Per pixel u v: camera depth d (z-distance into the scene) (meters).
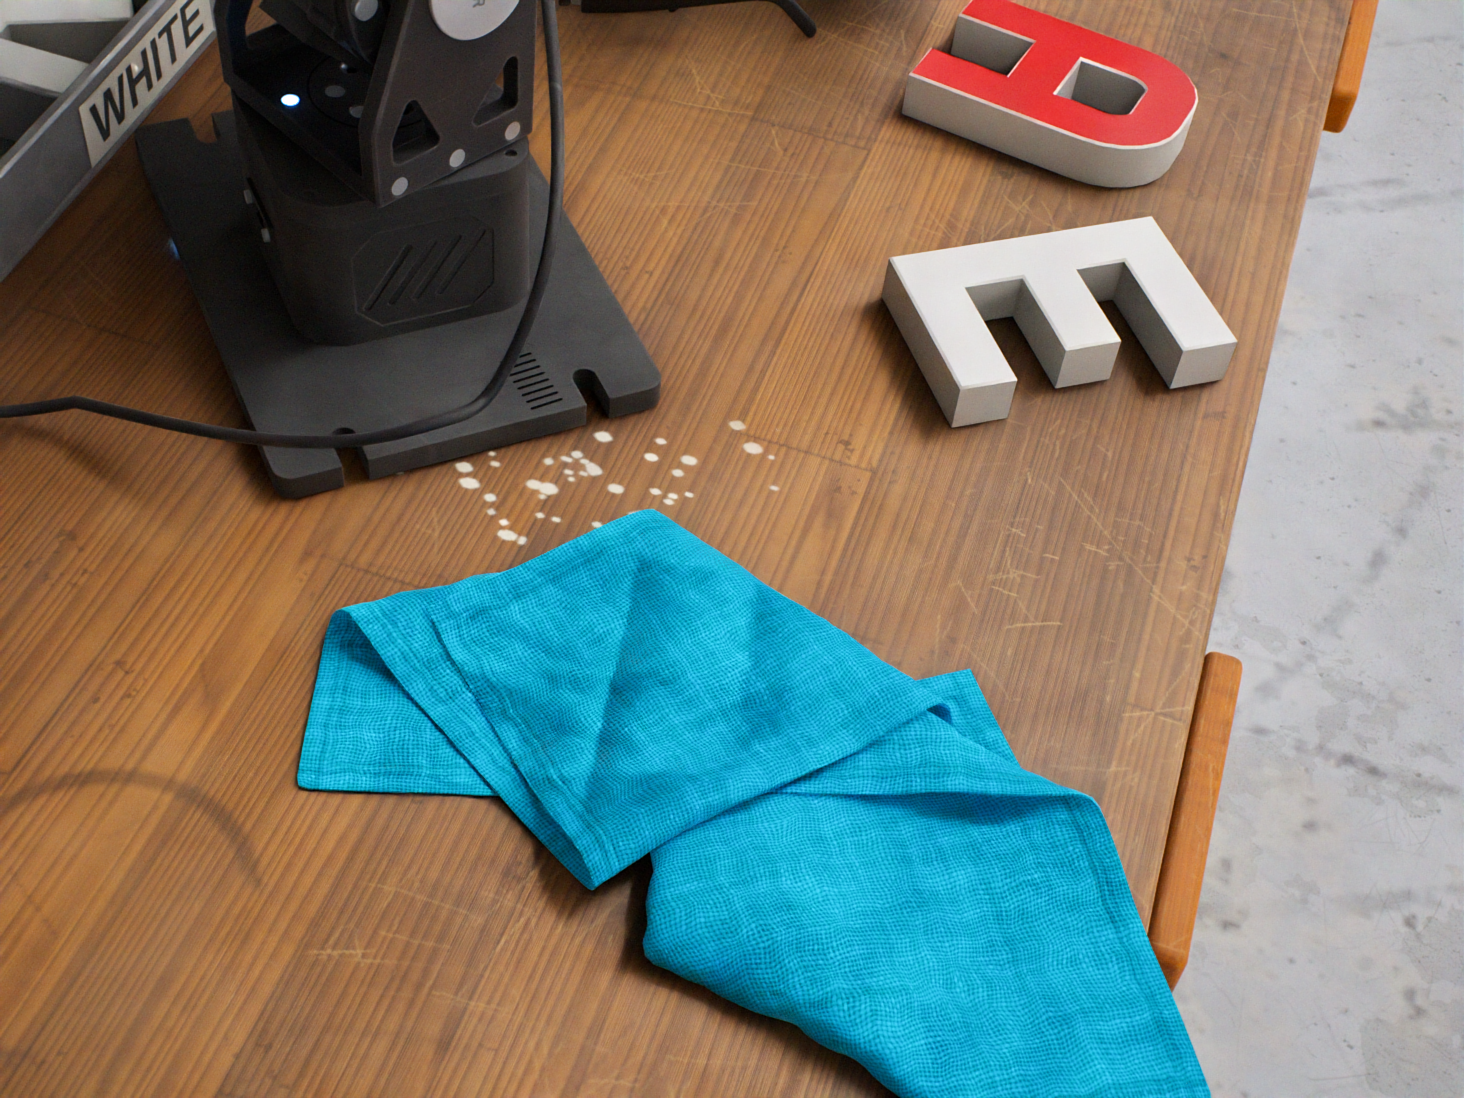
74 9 0.712
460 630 0.561
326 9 0.552
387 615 0.558
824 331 0.668
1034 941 0.514
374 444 0.602
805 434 0.635
